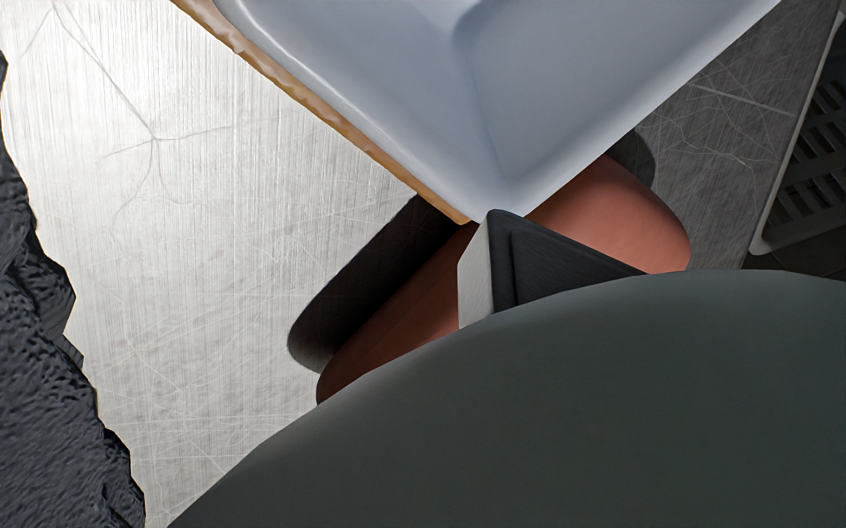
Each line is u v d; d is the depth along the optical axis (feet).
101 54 0.688
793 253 5.327
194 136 0.766
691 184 1.071
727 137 1.047
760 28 0.962
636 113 0.690
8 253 0.523
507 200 0.699
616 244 0.915
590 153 0.697
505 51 0.705
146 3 0.679
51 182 0.735
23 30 0.651
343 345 0.963
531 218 0.887
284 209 0.851
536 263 0.240
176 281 0.850
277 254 0.880
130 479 0.905
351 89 0.577
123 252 0.806
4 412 0.596
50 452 0.665
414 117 0.623
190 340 0.900
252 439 1.024
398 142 0.616
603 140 0.694
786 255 5.313
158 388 0.920
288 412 1.022
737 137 1.055
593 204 0.882
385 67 0.608
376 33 0.611
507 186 0.699
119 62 0.699
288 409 1.019
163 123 0.747
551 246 0.250
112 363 0.876
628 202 0.904
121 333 0.859
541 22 0.701
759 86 1.017
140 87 0.719
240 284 0.883
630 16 0.688
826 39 1.020
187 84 0.735
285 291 0.912
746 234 1.179
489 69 0.707
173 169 0.777
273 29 0.531
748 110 1.034
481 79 0.707
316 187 0.851
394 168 0.692
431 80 0.657
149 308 0.855
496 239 0.242
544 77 0.699
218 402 0.967
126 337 0.864
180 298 0.863
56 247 0.774
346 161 0.848
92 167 0.743
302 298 0.927
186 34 0.708
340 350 0.958
